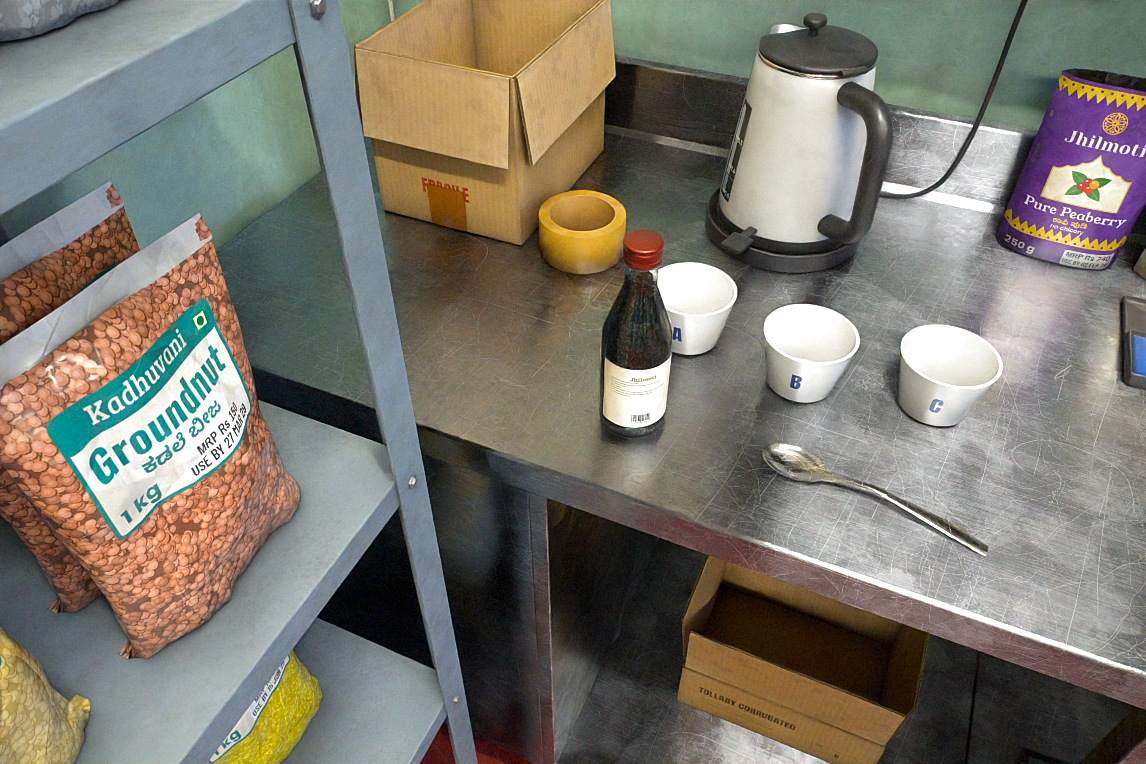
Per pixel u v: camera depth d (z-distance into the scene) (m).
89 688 0.555
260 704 0.810
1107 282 0.935
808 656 1.347
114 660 0.569
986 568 0.668
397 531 0.971
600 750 1.245
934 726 1.270
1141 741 0.678
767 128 0.875
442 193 0.981
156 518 0.513
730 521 0.701
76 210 0.519
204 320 0.517
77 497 0.457
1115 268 0.954
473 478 0.836
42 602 0.601
